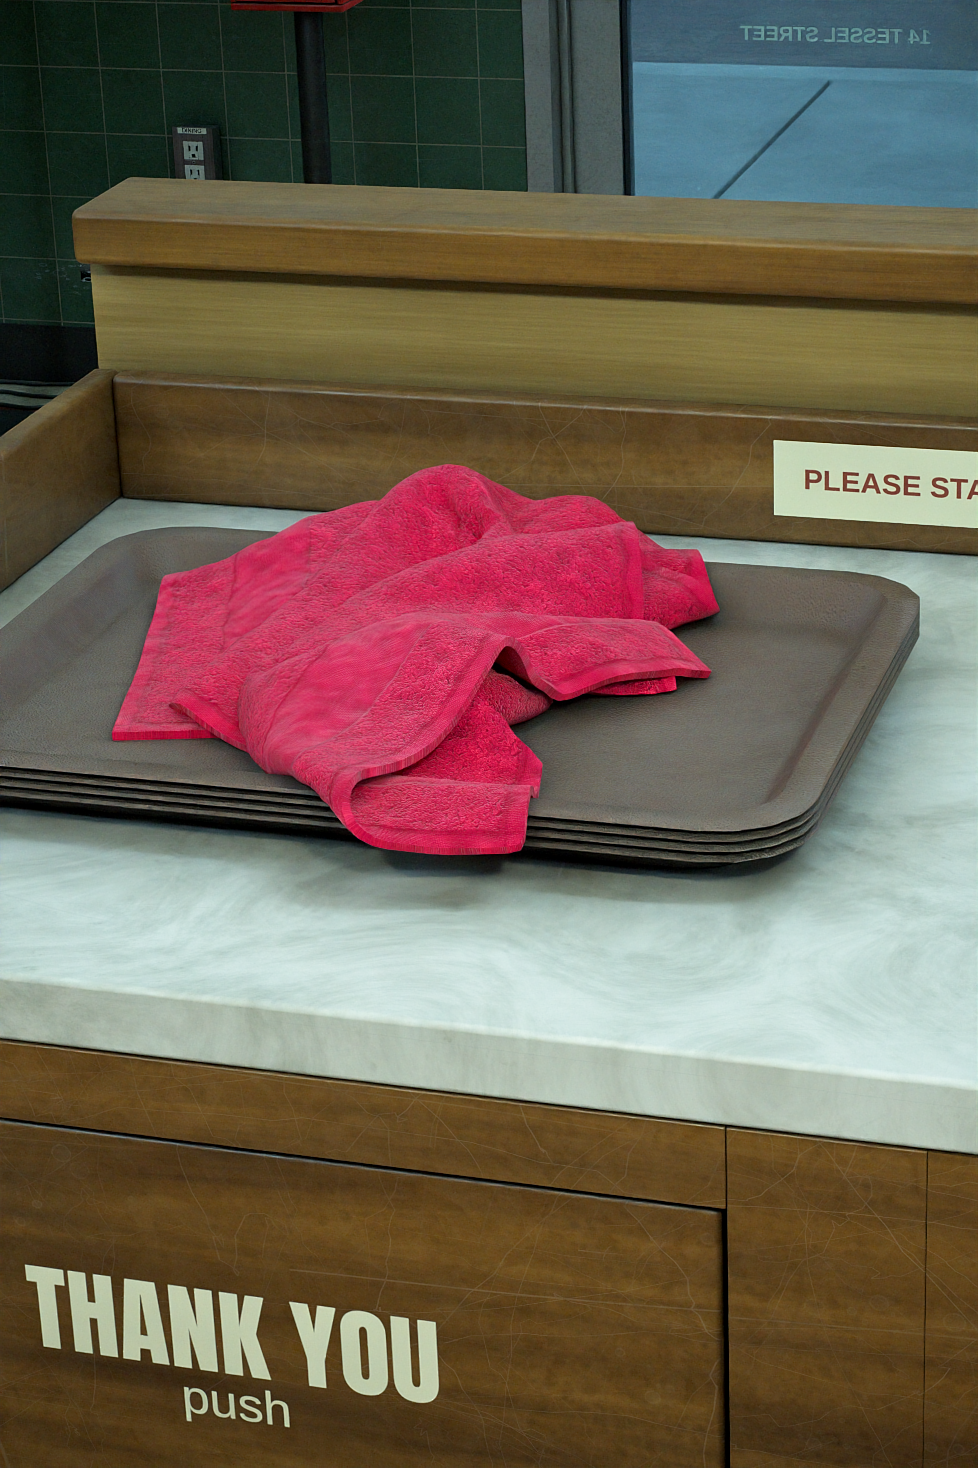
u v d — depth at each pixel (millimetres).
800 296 1698
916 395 1699
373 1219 1307
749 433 1710
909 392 1700
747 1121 1234
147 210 1771
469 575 1543
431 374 1775
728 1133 1238
